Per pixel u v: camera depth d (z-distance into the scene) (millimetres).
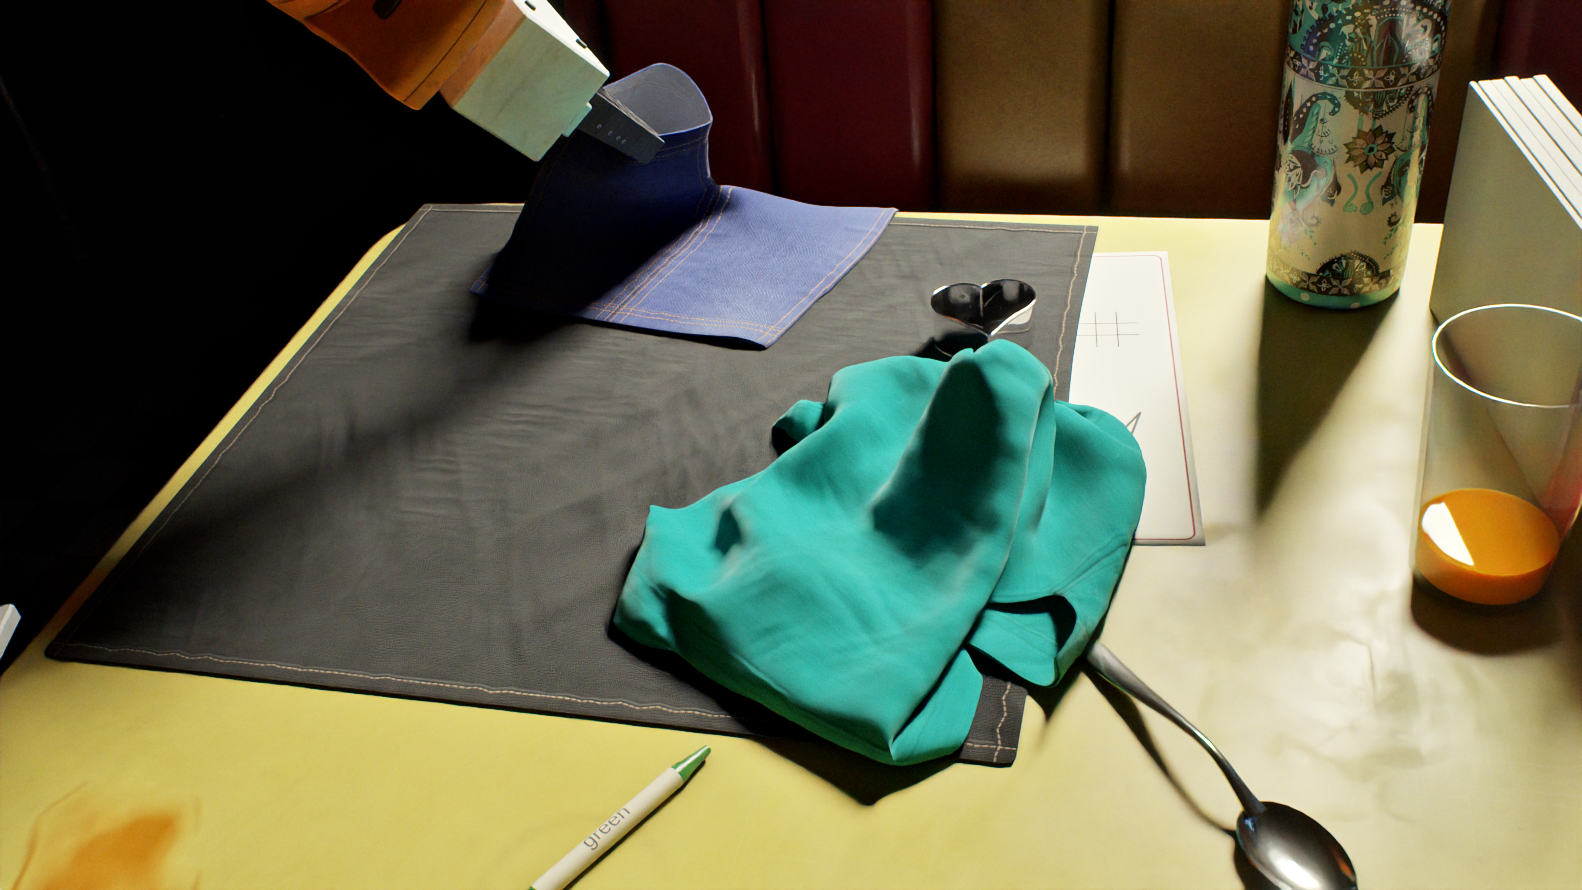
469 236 938
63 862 573
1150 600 626
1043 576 634
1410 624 600
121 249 2524
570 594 663
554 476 732
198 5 3419
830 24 1293
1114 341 777
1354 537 643
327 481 748
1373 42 683
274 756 606
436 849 560
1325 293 770
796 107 1337
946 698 582
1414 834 522
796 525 660
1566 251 605
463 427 773
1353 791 539
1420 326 761
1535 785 533
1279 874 512
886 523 657
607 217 909
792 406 735
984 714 583
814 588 610
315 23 628
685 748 587
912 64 1295
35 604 1868
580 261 892
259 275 2486
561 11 3307
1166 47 1236
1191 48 1231
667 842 552
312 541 711
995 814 547
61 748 621
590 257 895
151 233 2649
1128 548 638
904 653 586
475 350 831
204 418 2162
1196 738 545
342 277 2452
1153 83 1253
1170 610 620
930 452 657
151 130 3013
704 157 850
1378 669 583
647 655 628
